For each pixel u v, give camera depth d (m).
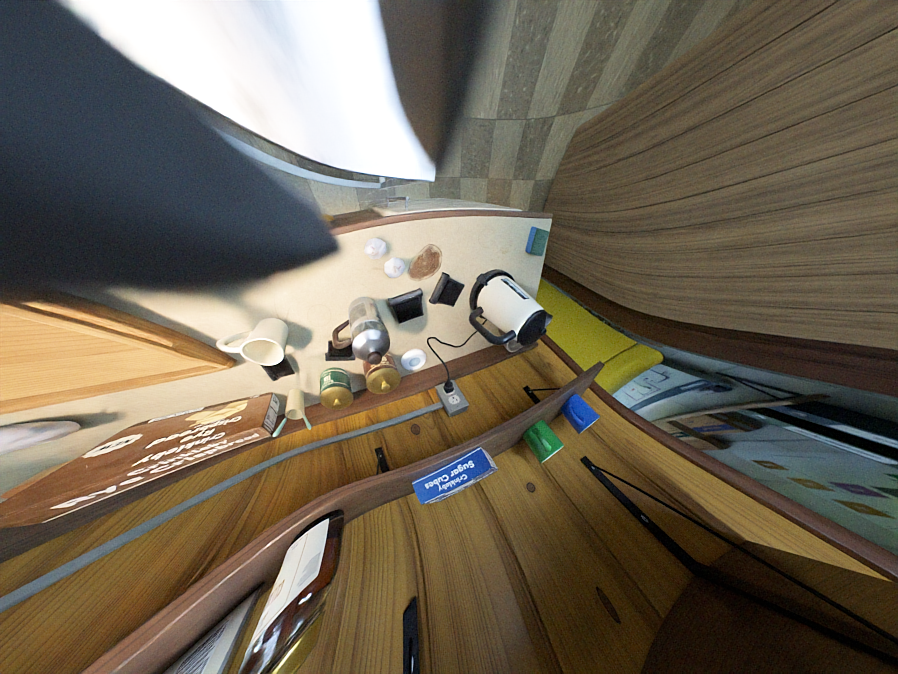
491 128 1.058
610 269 1.189
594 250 1.249
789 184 0.874
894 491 1.749
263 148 0.815
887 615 0.355
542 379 0.762
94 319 0.346
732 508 0.483
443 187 1.143
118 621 0.418
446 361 0.817
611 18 1.122
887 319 0.836
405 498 0.468
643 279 1.073
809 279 0.865
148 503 0.512
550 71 1.079
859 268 0.837
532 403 0.681
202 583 0.270
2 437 0.411
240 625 0.313
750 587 0.376
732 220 0.919
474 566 0.377
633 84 1.321
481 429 0.623
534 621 0.356
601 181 1.172
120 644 0.262
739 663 0.329
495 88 0.997
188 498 0.502
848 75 0.854
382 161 0.380
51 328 0.355
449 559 0.382
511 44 0.971
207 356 0.403
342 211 1.007
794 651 0.331
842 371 0.908
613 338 1.217
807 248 0.862
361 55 0.326
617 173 1.122
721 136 0.945
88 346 0.373
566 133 1.262
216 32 0.298
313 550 0.284
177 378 0.412
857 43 0.856
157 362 0.405
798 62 0.893
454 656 0.338
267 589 0.382
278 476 0.501
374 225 0.413
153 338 0.380
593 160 1.200
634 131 1.091
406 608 0.356
